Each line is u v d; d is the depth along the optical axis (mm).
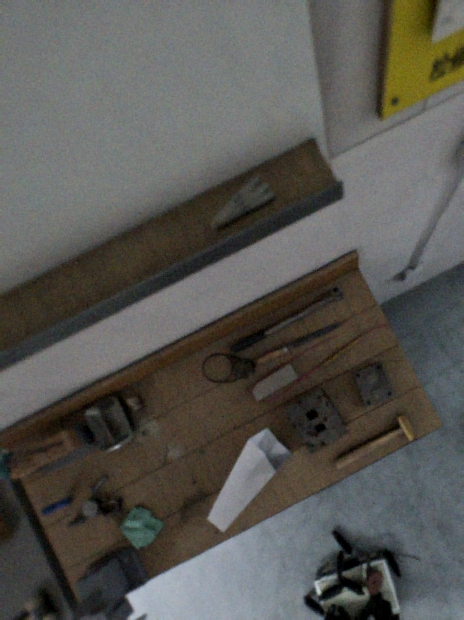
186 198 327
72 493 796
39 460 728
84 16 172
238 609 1594
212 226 328
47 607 807
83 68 192
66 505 782
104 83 204
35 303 325
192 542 790
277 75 253
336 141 377
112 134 235
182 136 263
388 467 1625
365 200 545
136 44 194
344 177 453
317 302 799
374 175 486
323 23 249
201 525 791
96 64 193
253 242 336
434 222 834
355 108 344
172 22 192
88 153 239
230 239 311
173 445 801
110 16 177
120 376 719
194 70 222
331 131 359
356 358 810
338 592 1432
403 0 246
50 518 793
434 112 412
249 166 328
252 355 810
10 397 590
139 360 732
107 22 179
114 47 190
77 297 325
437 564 1602
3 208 247
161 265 327
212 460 799
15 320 324
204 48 213
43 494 796
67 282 326
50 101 199
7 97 188
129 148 251
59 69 187
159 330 632
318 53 269
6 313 325
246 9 204
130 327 562
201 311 645
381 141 415
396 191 569
